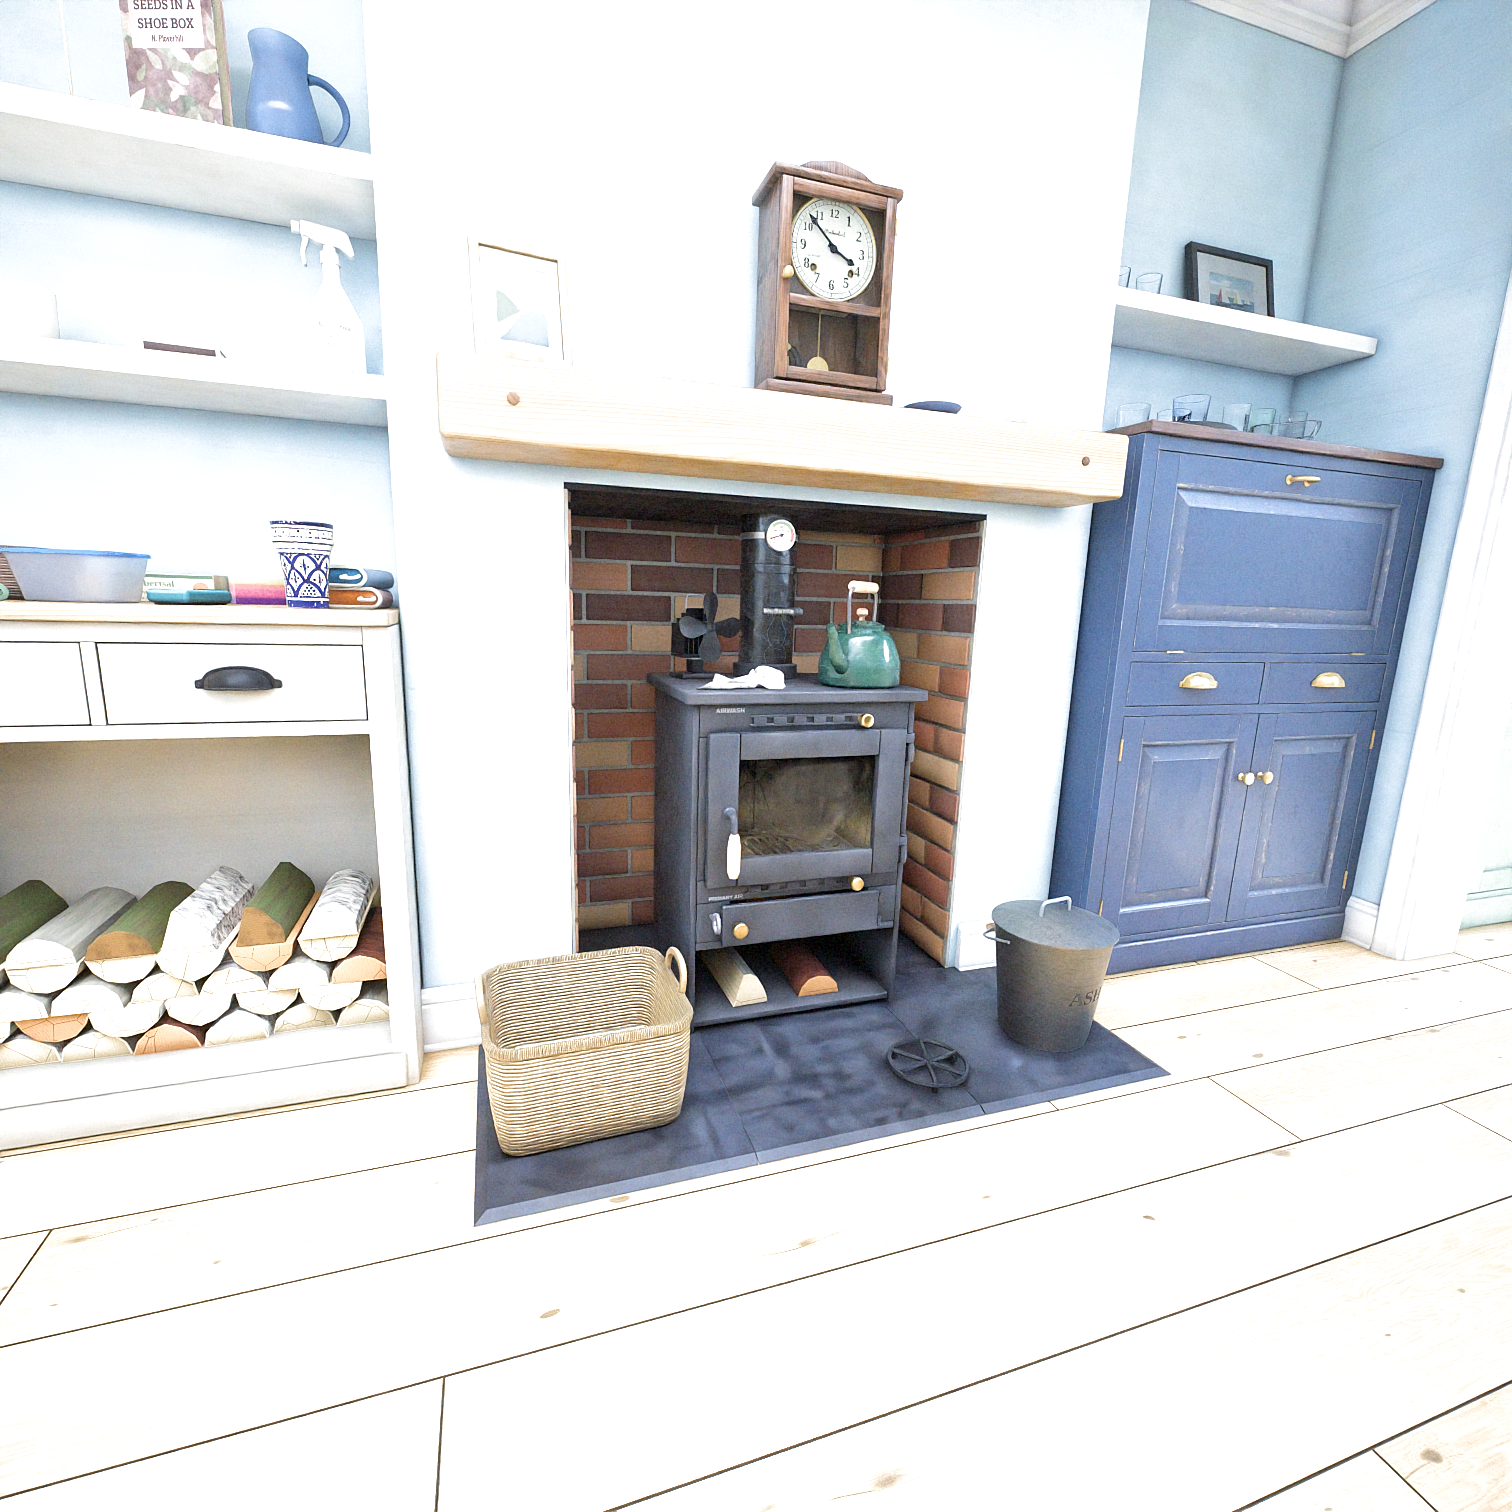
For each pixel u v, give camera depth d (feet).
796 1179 3.914
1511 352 5.772
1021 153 5.062
